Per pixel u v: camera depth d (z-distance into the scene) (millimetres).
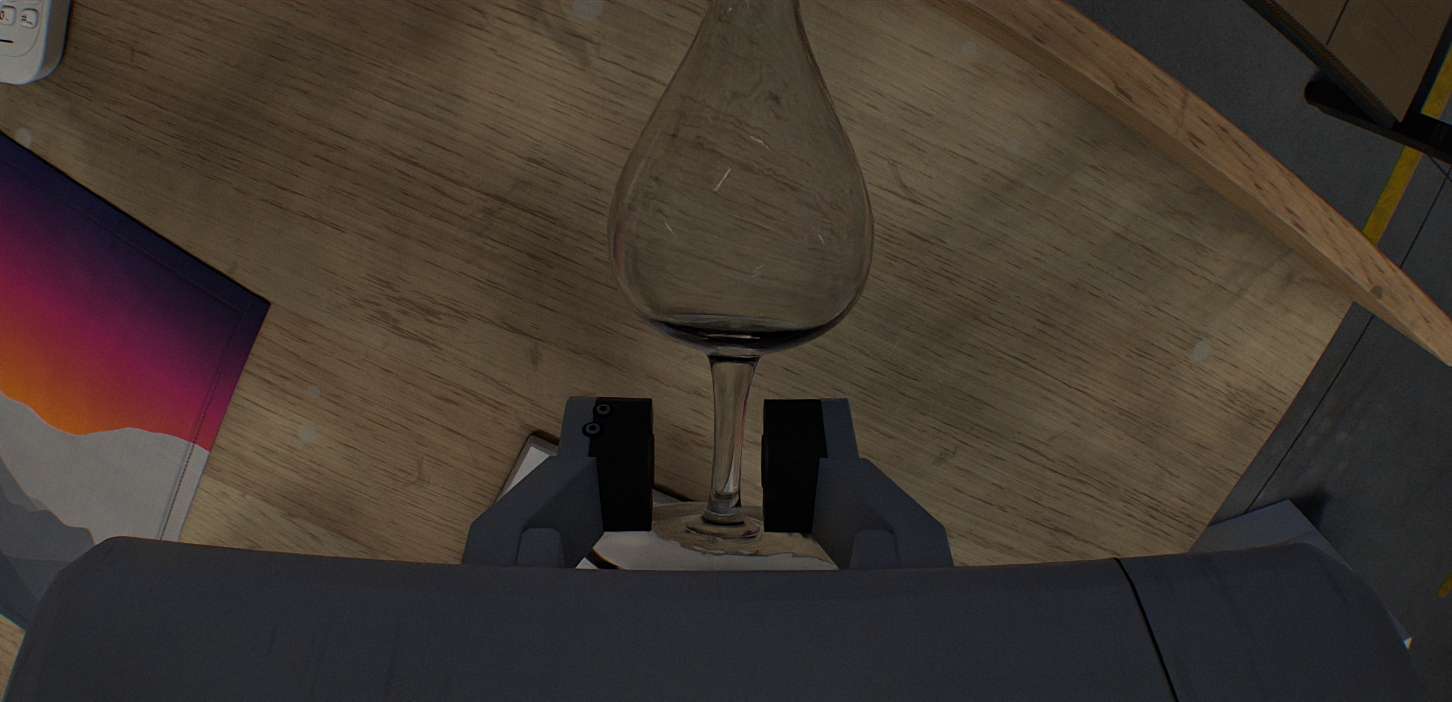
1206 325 449
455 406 438
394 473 450
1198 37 1169
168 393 421
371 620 114
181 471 439
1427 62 921
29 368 409
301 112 376
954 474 472
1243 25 1163
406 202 397
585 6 370
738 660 112
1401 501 1553
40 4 318
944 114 398
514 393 437
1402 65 922
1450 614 1731
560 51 377
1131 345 450
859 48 384
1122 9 1150
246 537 460
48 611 109
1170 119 312
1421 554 1626
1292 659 107
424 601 117
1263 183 324
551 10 369
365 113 380
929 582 122
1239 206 406
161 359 414
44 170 369
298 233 398
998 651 112
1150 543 503
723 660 112
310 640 111
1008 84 394
